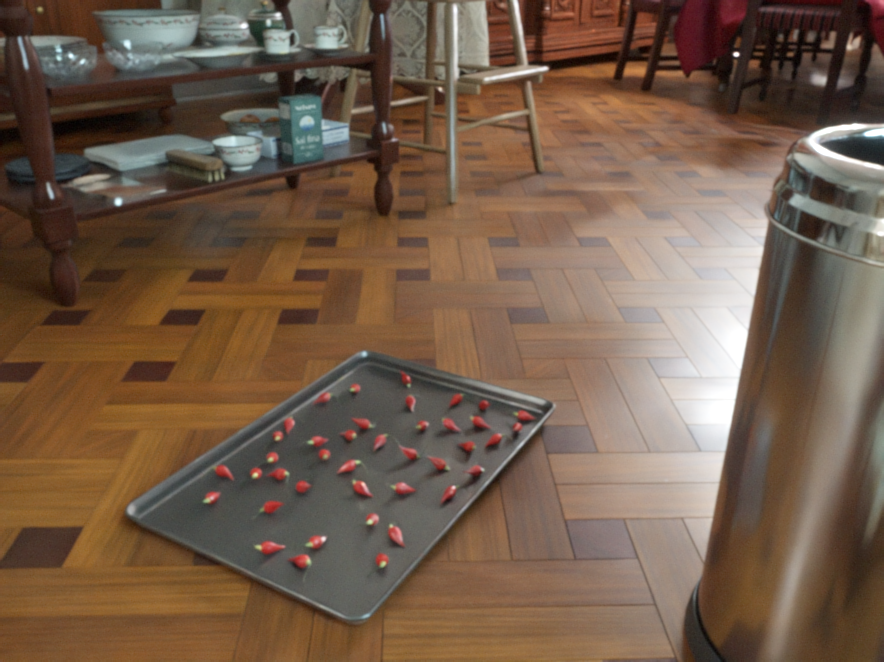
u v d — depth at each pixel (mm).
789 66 5358
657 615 904
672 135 3288
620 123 3508
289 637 870
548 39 4843
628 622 894
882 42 3469
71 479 1124
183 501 1080
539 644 865
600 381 1396
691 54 4184
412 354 1482
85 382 1374
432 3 2646
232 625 884
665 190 2525
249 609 906
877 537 656
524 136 3240
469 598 925
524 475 1143
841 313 616
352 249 1998
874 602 680
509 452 1194
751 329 728
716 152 3015
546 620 896
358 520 1048
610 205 2369
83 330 1560
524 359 1469
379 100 2107
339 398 1332
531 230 2148
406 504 1079
